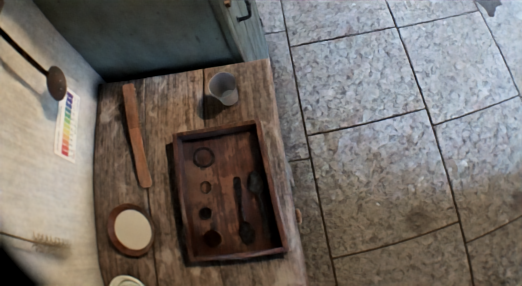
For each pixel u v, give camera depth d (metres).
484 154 1.297
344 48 1.705
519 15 1.729
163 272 0.447
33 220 0.333
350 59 1.665
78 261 0.391
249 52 0.889
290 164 1.375
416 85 1.549
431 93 1.516
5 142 0.342
